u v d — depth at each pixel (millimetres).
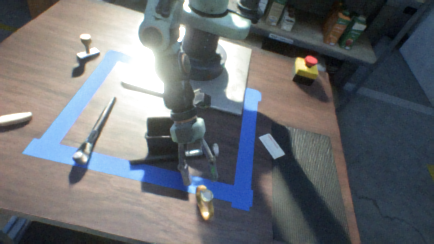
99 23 837
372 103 2305
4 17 1897
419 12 1375
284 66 930
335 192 626
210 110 706
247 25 658
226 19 652
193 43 705
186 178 474
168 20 360
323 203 599
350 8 1844
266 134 694
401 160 1918
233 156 627
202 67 727
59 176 501
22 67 649
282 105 790
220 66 754
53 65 677
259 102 774
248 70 864
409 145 2052
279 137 698
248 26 659
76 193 488
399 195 1698
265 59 930
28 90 609
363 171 1758
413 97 2539
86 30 799
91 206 480
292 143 695
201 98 503
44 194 474
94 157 542
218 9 637
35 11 1803
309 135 730
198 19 640
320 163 674
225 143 646
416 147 2056
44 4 1760
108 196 498
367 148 1914
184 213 512
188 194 539
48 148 531
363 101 2292
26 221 928
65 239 1105
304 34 1650
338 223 575
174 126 441
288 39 1600
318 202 597
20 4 2036
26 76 634
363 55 1656
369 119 2145
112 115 620
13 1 2039
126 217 482
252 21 690
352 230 575
